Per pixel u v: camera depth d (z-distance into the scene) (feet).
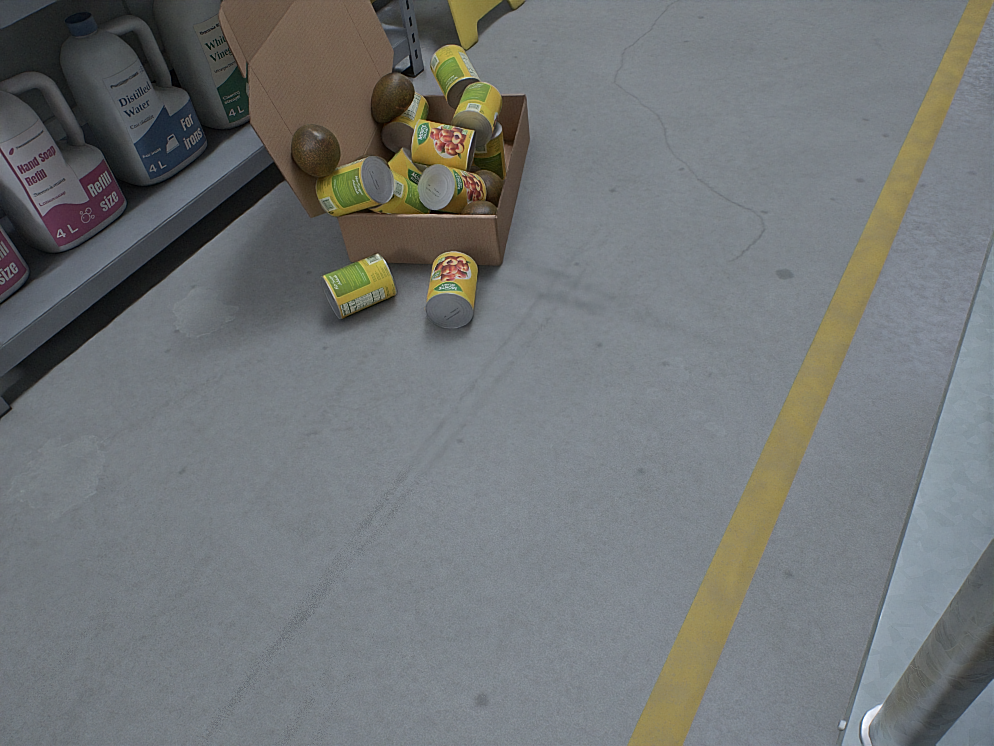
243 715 2.989
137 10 5.182
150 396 4.159
